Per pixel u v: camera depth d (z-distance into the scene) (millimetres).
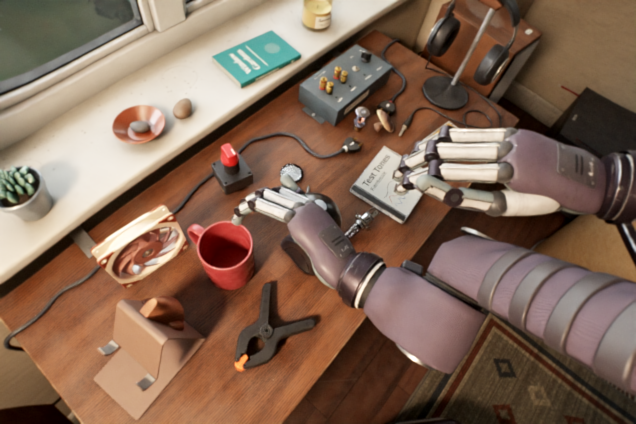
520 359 1448
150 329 433
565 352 207
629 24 1636
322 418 1277
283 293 605
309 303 602
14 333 520
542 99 2079
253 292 600
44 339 526
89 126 654
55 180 593
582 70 1840
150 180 713
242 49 782
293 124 790
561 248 1423
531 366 1437
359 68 834
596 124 1618
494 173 299
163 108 693
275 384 537
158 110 661
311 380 546
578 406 1377
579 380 1427
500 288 267
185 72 746
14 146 616
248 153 739
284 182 478
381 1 957
